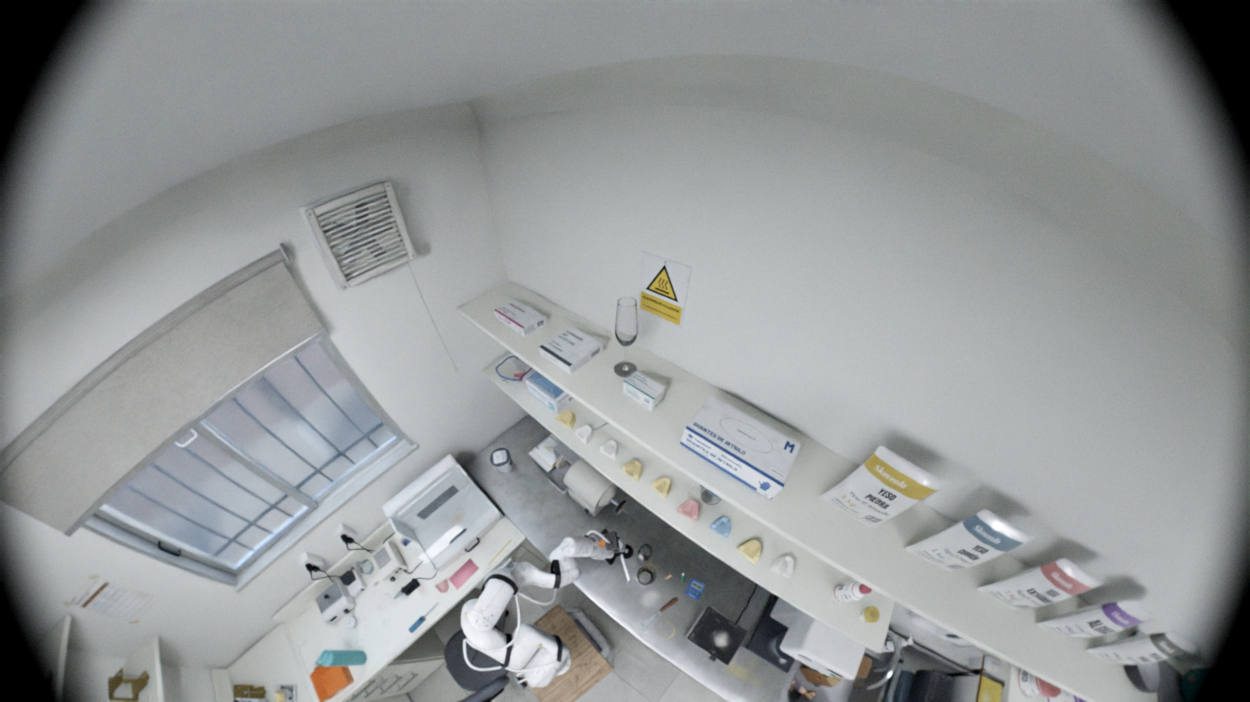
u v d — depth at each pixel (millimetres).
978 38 68
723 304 635
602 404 738
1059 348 216
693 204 544
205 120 112
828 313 489
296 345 624
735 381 735
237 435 586
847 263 419
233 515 585
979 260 269
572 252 861
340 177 561
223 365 453
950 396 387
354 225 645
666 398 756
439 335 1049
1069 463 235
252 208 409
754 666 847
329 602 849
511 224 981
